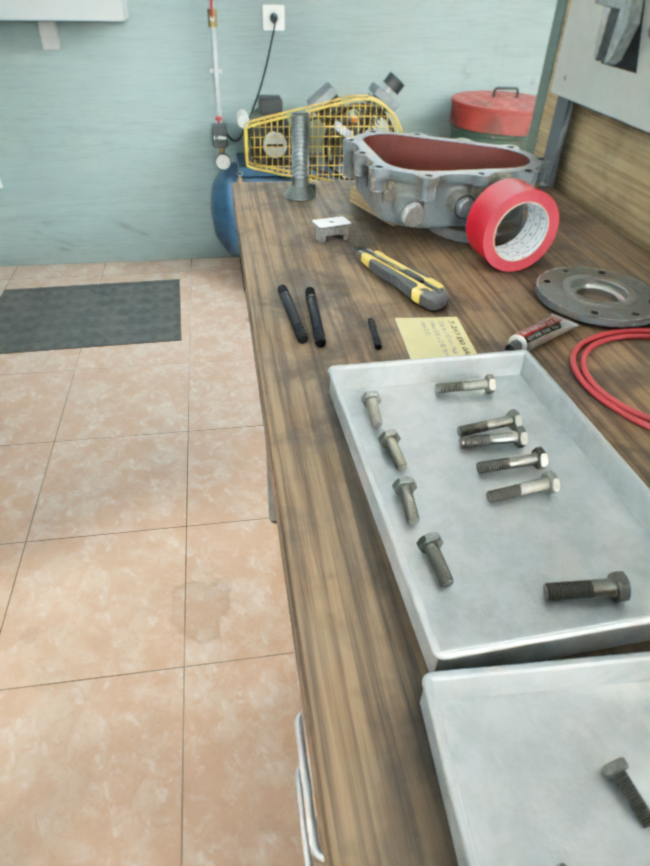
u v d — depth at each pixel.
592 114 1.015
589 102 0.969
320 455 0.511
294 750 1.138
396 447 0.499
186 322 2.419
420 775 0.314
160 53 2.370
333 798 0.304
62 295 2.564
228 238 2.500
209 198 2.748
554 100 1.124
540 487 0.468
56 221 2.702
